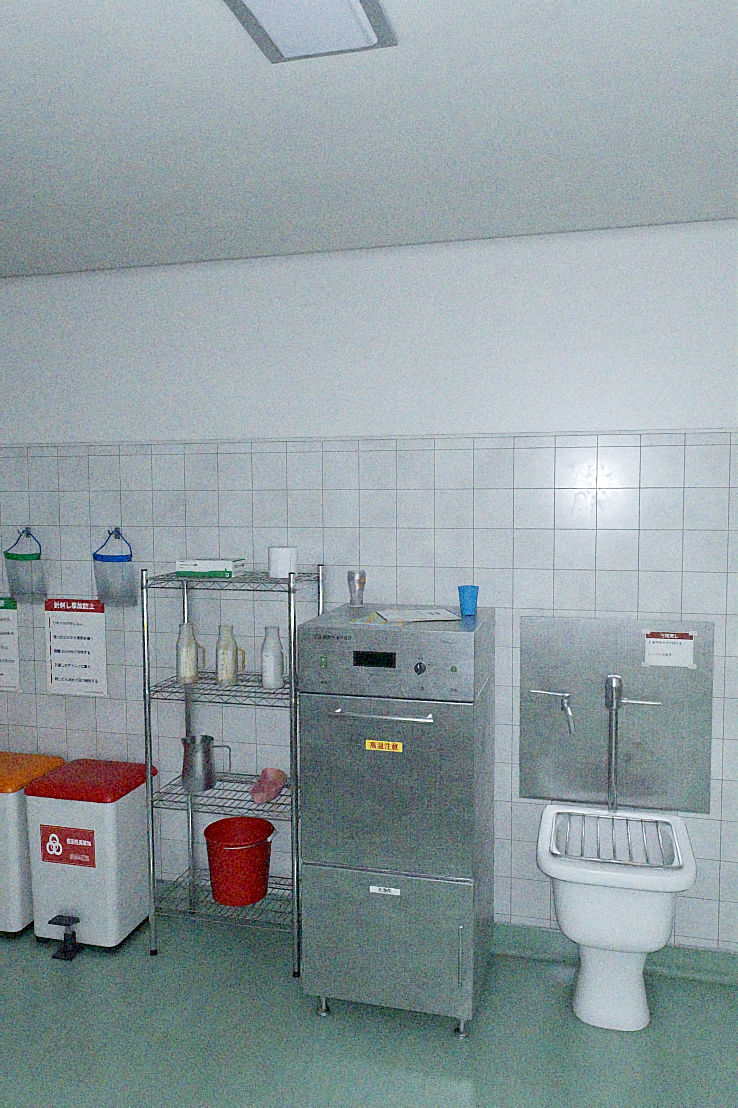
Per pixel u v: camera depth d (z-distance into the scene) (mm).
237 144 2257
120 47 1759
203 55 1793
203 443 3479
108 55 1791
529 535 3166
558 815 3064
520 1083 2571
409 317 3223
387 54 1793
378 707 2713
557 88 1950
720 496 2985
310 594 3406
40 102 2006
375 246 3216
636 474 3052
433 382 3217
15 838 3376
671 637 3055
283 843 3514
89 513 3638
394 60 1819
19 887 3405
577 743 3170
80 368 3600
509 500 3175
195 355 3460
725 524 2987
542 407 3120
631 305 3016
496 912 3301
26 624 3760
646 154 2341
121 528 3604
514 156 2350
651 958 3158
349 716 2676
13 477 3723
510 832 3264
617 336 3036
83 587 3672
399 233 3053
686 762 3075
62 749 3758
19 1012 2935
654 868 2634
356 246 3214
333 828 2783
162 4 1604
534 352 3114
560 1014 2906
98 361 3576
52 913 3343
